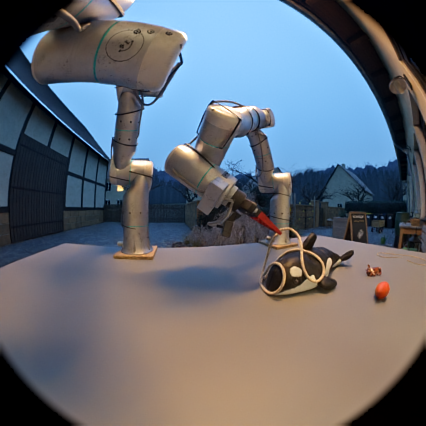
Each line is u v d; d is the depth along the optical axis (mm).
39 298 123
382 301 119
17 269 142
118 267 423
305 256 325
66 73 50
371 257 360
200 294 319
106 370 72
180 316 231
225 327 203
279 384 72
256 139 643
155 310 240
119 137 425
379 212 5290
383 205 4969
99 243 3221
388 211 4490
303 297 262
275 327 187
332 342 107
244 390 74
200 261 560
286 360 109
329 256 341
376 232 3832
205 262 550
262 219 345
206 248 760
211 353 143
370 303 140
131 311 220
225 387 82
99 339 122
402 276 133
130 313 213
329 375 52
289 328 176
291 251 365
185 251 693
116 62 72
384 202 5032
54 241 2527
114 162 490
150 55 79
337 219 3729
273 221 779
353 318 132
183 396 66
